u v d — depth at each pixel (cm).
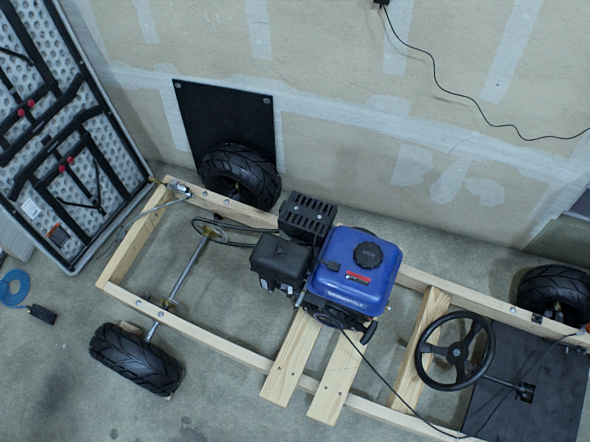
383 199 182.3
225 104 158.0
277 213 193.6
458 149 143.3
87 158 165.8
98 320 168.8
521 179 144.8
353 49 121.6
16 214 140.6
